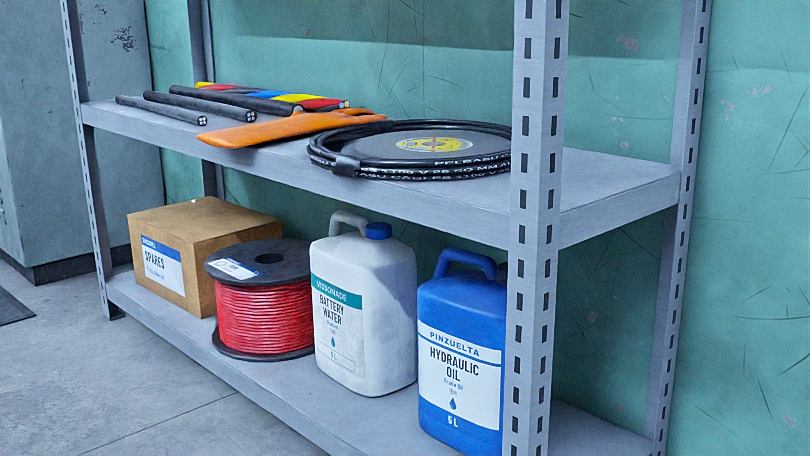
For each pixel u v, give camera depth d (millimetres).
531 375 821
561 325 1222
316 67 1554
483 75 1229
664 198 950
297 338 1408
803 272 917
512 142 770
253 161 1157
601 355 1175
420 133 1159
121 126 1508
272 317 1378
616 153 1078
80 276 2101
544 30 712
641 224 1073
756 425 1006
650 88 1016
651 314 1092
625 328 1131
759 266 957
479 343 1028
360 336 1230
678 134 994
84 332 1750
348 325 1241
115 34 2023
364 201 975
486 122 1187
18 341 1706
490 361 1025
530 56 730
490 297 1028
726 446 1046
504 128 1157
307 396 1270
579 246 1162
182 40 1952
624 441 1128
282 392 1283
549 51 722
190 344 1486
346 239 1267
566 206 820
